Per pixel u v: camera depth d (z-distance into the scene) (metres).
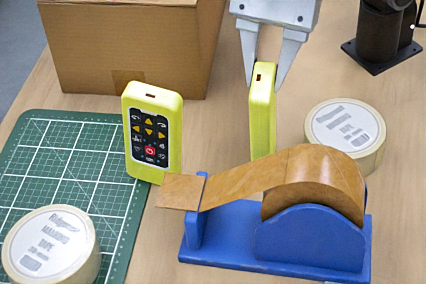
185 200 0.695
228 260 0.705
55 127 0.878
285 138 0.845
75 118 0.888
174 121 0.710
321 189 0.623
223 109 0.889
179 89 0.896
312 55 0.960
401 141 0.830
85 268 0.681
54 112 0.899
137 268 0.718
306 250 0.675
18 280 0.666
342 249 0.662
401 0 0.848
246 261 0.703
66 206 0.730
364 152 0.767
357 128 0.794
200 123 0.873
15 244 0.697
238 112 0.883
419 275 0.693
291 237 0.665
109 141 0.854
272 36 0.997
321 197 0.631
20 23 2.590
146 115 0.719
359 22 0.912
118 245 0.737
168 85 0.893
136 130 0.739
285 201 0.645
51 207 0.730
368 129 0.792
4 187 0.808
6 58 2.437
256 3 0.700
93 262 0.695
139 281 0.707
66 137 0.863
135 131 0.740
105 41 0.856
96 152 0.841
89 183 0.805
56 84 0.945
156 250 0.734
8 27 2.576
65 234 0.703
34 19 2.604
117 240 0.742
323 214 0.631
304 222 0.645
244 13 0.706
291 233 0.661
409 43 0.953
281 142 0.840
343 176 0.632
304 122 0.863
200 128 0.866
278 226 0.657
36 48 2.470
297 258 0.688
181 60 0.860
